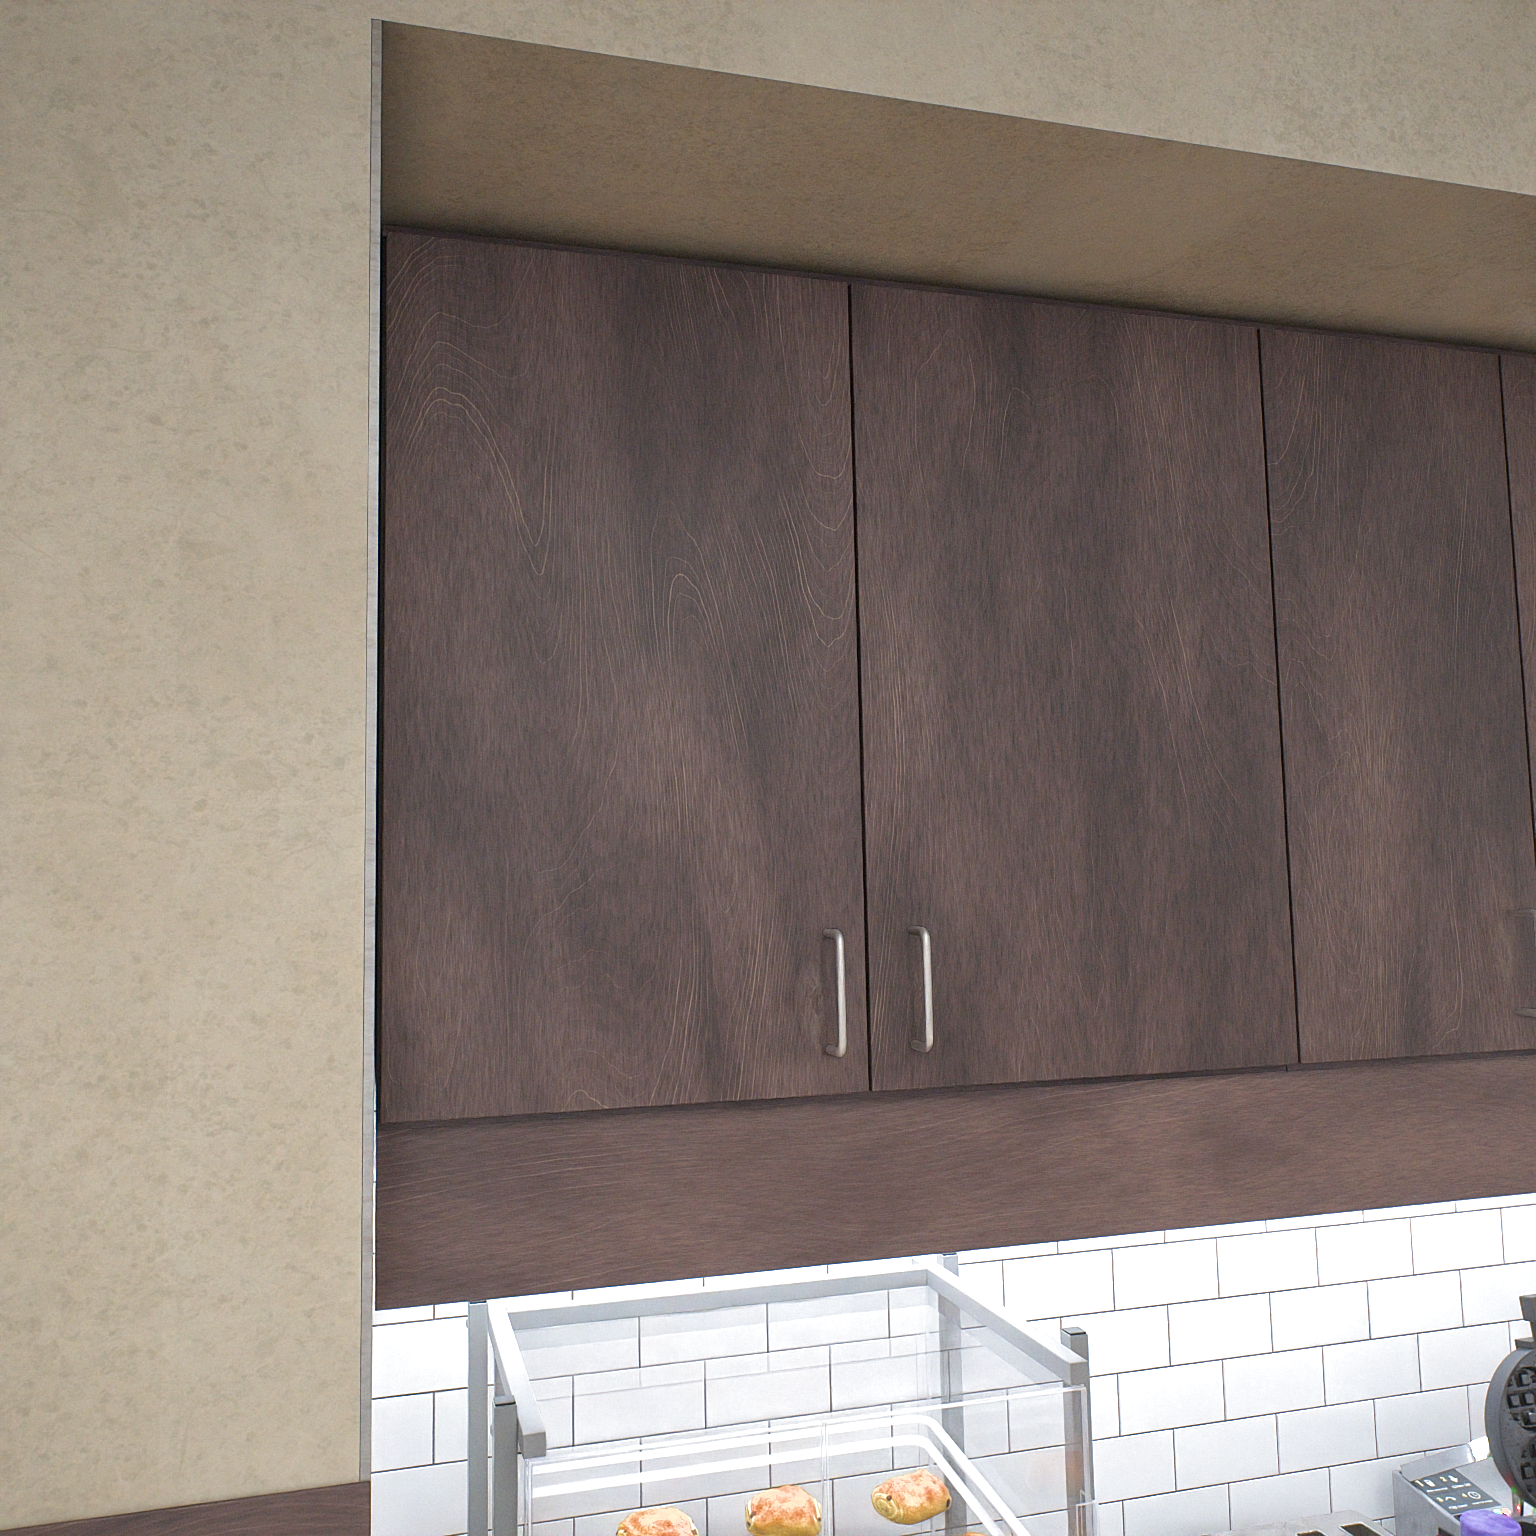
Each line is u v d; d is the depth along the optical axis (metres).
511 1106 1.144
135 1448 0.799
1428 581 1.461
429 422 1.180
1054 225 1.231
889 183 1.151
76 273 0.853
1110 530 1.358
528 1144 1.169
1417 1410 1.848
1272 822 1.378
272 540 0.870
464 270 1.202
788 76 1.003
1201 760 1.362
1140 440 1.378
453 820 1.153
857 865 1.250
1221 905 1.352
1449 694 1.454
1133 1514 1.718
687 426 1.245
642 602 1.217
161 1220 0.815
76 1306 0.798
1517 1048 1.434
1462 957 1.426
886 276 1.328
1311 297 1.395
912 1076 1.245
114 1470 0.795
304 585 0.873
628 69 0.984
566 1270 1.167
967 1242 1.270
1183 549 1.380
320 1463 0.826
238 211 0.884
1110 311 1.403
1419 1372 1.856
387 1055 1.120
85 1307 0.799
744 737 1.232
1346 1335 1.829
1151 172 1.142
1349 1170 1.392
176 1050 0.826
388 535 1.161
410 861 1.140
